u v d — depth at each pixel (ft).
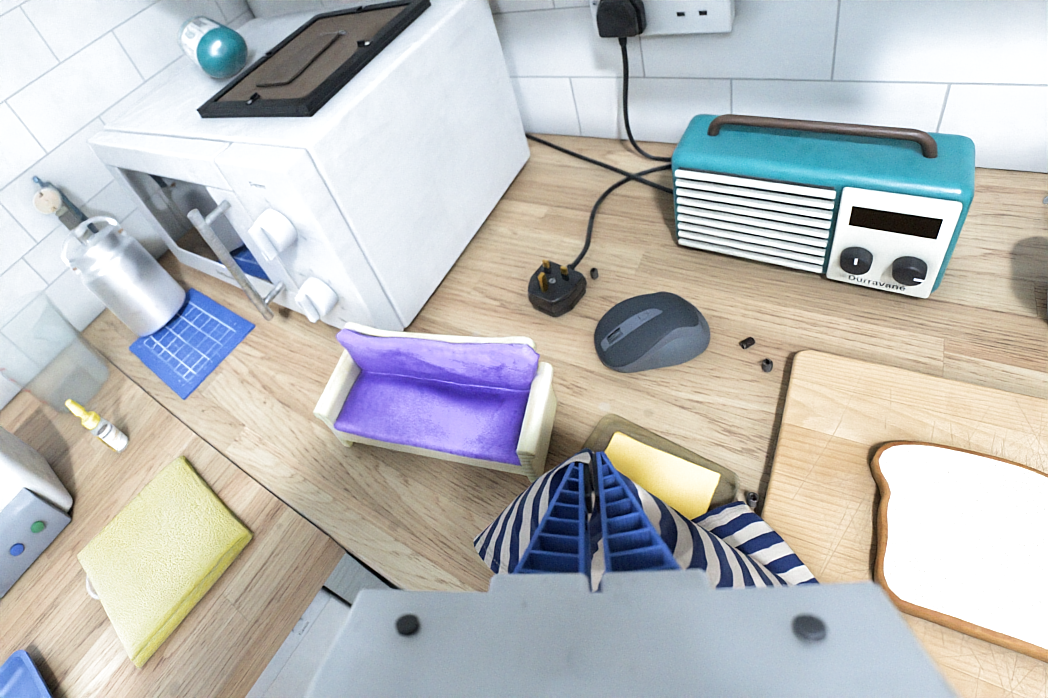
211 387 2.219
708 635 0.331
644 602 0.374
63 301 2.805
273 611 1.436
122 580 1.626
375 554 1.467
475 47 2.082
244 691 1.377
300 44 2.198
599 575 0.863
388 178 1.819
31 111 2.561
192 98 2.316
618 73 2.229
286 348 2.237
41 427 2.410
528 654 0.354
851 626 0.305
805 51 1.724
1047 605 0.794
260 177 1.621
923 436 1.100
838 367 1.293
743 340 1.507
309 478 1.734
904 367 1.283
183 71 2.741
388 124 1.781
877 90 1.658
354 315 1.939
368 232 1.786
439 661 0.366
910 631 0.291
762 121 1.496
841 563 1.000
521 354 1.435
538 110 2.621
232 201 1.884
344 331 1.735
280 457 1.837
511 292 2.023
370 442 1.668
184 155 1.870
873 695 0.259
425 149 1.942
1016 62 1.372
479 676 0.345
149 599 1.547
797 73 1.787
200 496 1.788
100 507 1.932
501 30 2.433
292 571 1.509
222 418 2.067
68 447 2.243
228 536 1.629
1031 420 1.028
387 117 1.773
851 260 1.379
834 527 1.051
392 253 1.891
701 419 1.410
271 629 1.421
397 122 1.812
